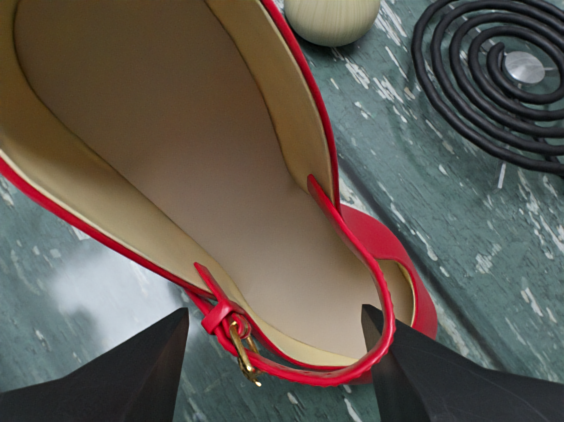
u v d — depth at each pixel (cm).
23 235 28.1
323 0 30.8
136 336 10.8
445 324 31.1
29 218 28.4
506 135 31.5
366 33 37.2
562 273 33.9
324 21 31.5
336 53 36.1
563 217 35.3
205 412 27.0
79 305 27.5
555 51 36.1
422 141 35.1
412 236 32.6
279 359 28.6
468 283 32.3
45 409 7.7
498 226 34.1
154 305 28.2
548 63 39.7
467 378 8.6
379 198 33.0
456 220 33.6
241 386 27.7
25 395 8.1
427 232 32.9
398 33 37.7
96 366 9.3
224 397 27.4
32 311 26.9
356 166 33.5
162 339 10.6
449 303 31.6
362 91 35.5
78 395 8.1
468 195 34.4
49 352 26.5
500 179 30.4
